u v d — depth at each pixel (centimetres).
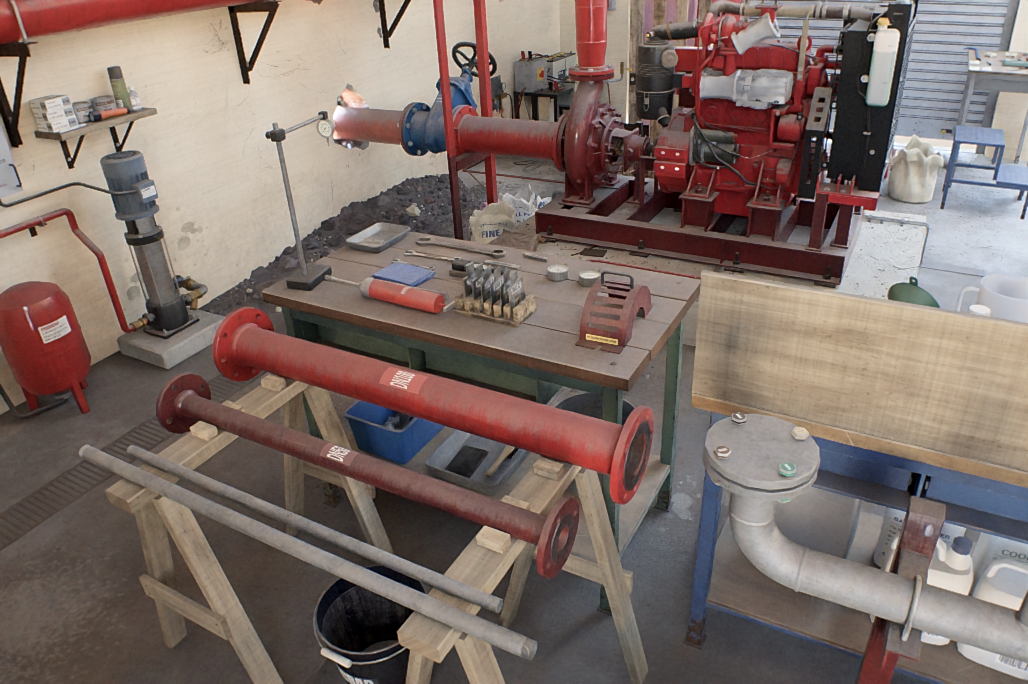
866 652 151.2
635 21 506.0
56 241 338.0
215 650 214.0
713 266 378.7
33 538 258.2
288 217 464.8
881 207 505.9
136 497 166.6
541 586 230.3
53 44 317.8
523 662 206.5
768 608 193.9
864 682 155.0
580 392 324.3
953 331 132.7
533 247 403.9
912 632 119.6
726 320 154.3
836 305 141.3
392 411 278.4
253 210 438.7
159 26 360.7
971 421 138.4
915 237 400.2
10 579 241.1
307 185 473.5
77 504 273.7
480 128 443.2
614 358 181.9
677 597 223.7
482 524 150.6
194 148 393.9
